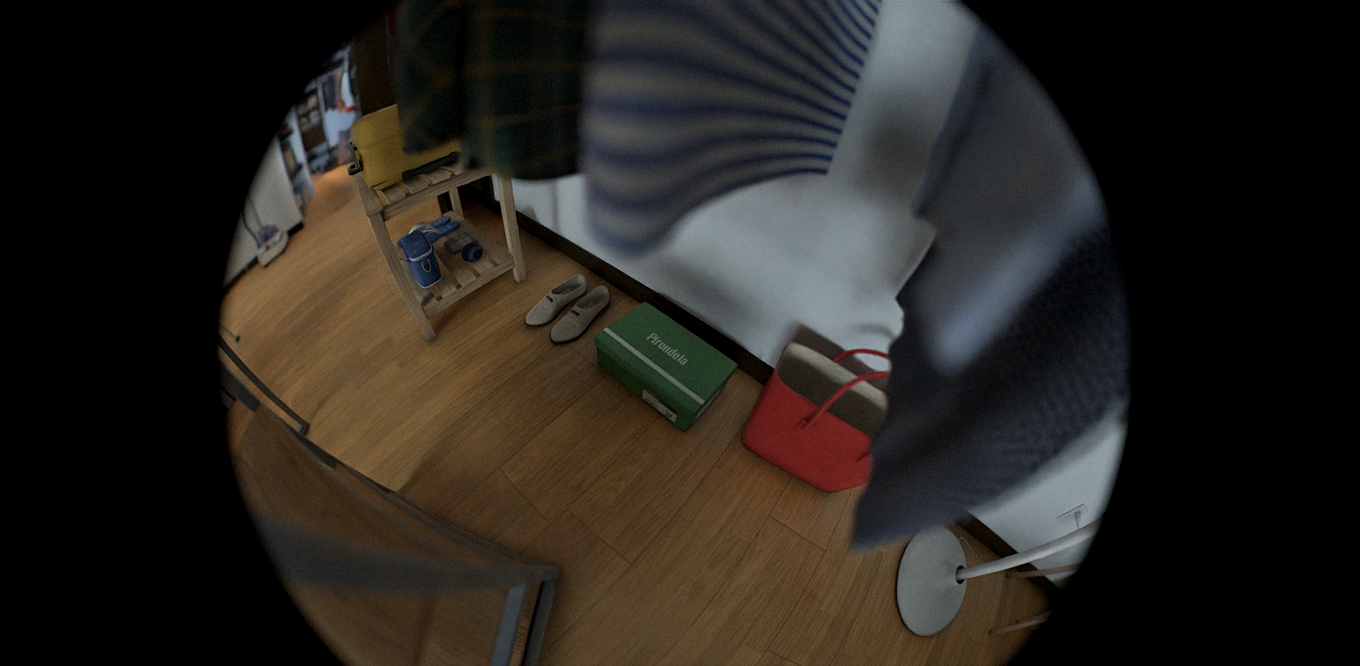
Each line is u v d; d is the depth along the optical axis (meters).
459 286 0.845
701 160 0.170
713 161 0.187
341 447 0.530
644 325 0.848
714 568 0.586
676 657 0.441
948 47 0.183
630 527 0.624
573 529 0.597
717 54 0.110
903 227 0.450
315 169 2.112
